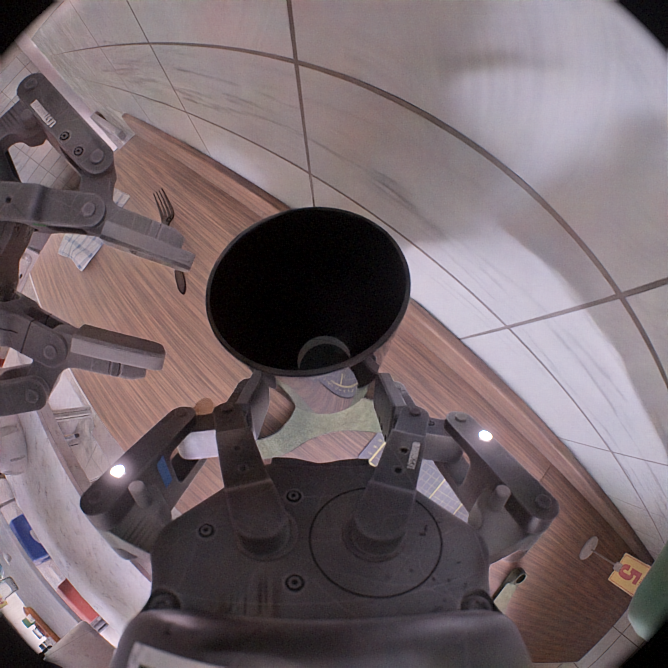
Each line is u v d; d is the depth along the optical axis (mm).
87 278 325
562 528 274
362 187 164
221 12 67
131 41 106
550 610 242
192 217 336
